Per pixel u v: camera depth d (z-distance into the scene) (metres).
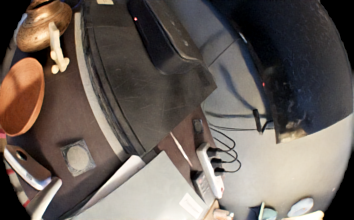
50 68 0.083
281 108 0.273
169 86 0.193
